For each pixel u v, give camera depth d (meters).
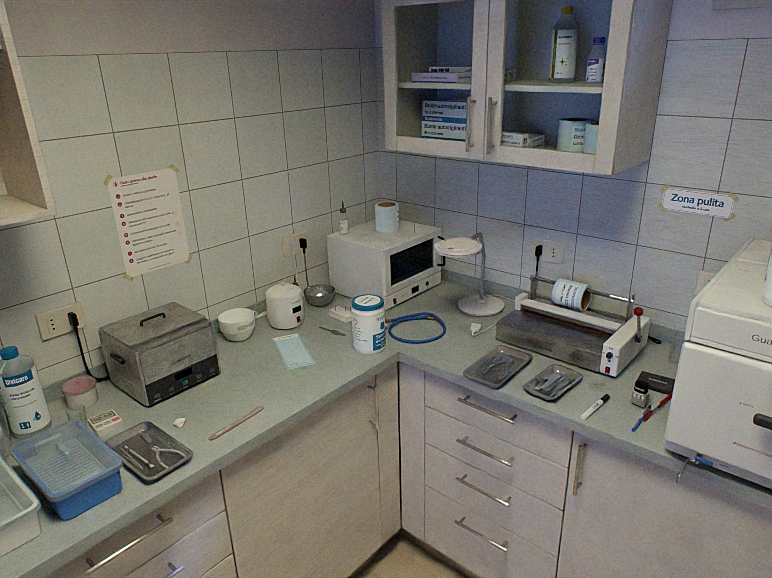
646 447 1.399
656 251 1.824
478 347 1.881
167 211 1.785
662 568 1.506
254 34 1.876
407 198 2.423
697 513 1.395
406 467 2.072
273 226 2.114
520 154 1.704
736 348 1.180
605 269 1.952
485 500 1.859
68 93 1.501
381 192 2.508
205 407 1.599
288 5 1.948
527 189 2.050
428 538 2.116
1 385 1.420
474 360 1.804
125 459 1.399
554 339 1.775
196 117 1.785
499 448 1.750
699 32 1.576
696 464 1.338
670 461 1.366
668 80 1.655
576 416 1.521
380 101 2.358
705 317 1.199
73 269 1.614
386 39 1.888
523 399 1.599
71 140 1.532
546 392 1.625
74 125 1.529
